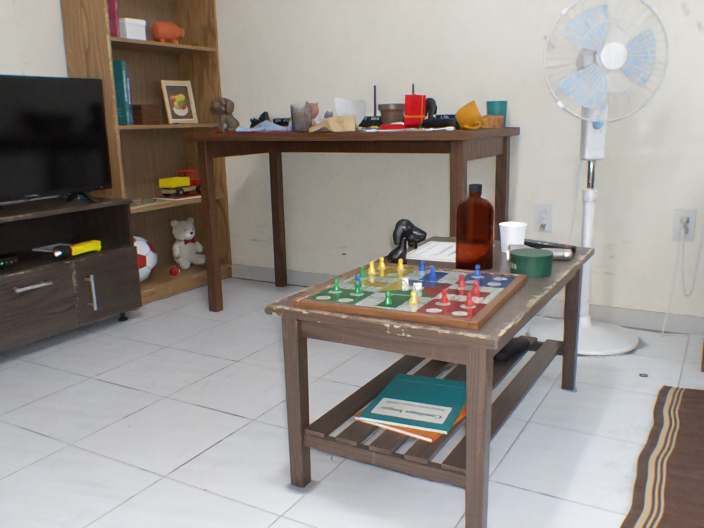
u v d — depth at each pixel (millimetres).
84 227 2812
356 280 1456
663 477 1453
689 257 2367
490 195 2689
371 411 1477
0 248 2580
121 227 2697
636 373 2062
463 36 2615
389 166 2889
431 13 2661
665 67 2124
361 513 1363
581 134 2256
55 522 1354
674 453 1555
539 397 1904
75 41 2748
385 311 1267
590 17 2103
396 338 1276
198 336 2512
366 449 1366
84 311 2499
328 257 3143
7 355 2348
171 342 2450
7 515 1381
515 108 2570
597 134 2213
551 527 1303
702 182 2299
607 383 1991
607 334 2329
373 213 2975
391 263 1678
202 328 2608
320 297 1385
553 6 2428
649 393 1913
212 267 2780
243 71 3177
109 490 1469
